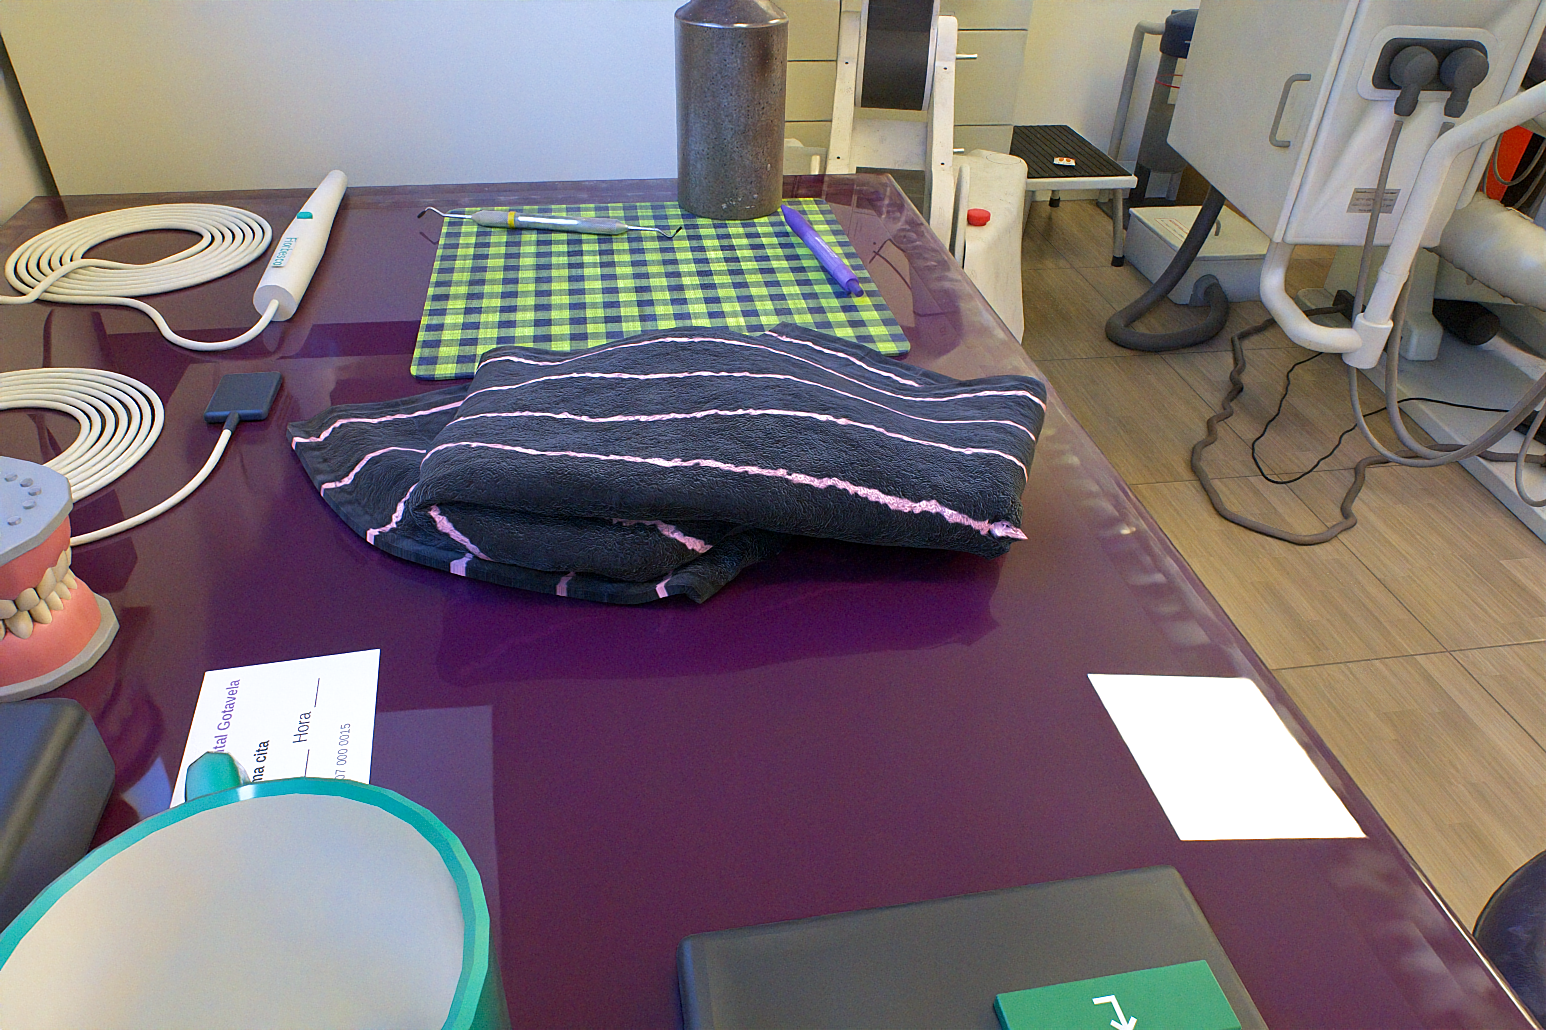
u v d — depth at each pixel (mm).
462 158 755
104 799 293
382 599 380
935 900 272
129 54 682
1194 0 2691
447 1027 158
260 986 219
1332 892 293
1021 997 247
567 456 376
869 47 1785
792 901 286
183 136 716
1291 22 1653
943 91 1750
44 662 337
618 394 430
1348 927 284
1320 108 1582
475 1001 162
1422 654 1477
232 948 210
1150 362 2168
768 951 258
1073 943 263
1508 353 2174
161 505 416
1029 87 2755
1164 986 250
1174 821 311
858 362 524
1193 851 302
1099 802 316
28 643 333
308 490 433
